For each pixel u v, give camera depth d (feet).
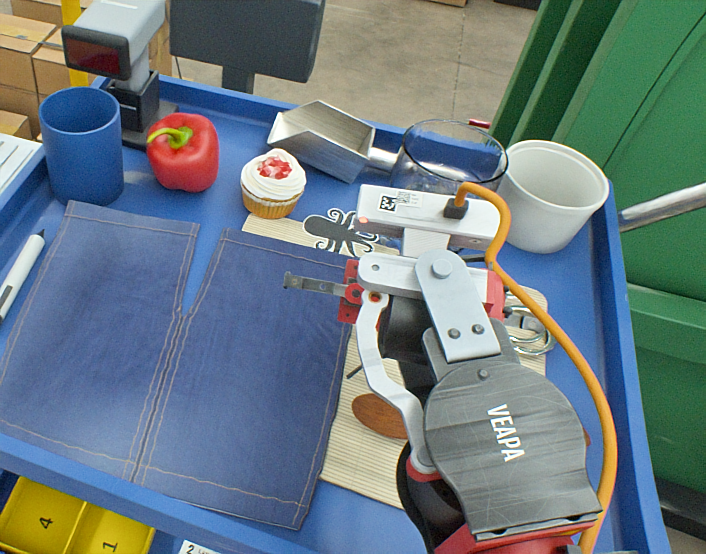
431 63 8.300
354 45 8.564
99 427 1.697
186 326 1.911
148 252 2.118
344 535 1.530
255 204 2.205
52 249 2.119
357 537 1.527
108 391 1.769
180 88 2.638
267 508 1.559
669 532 4.351
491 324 0.977
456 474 0.859
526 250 2.160
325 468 1.632
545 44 4.215
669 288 3.336
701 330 3.179
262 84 7.918
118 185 2.269
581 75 3.504
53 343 1.873
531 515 0.818
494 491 0.840
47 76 5.872
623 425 1.650
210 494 1.583
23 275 2.009
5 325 1.925
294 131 2.444
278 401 1.746
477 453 0.870
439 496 0.963
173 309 1.960
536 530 0.823
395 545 1.514
